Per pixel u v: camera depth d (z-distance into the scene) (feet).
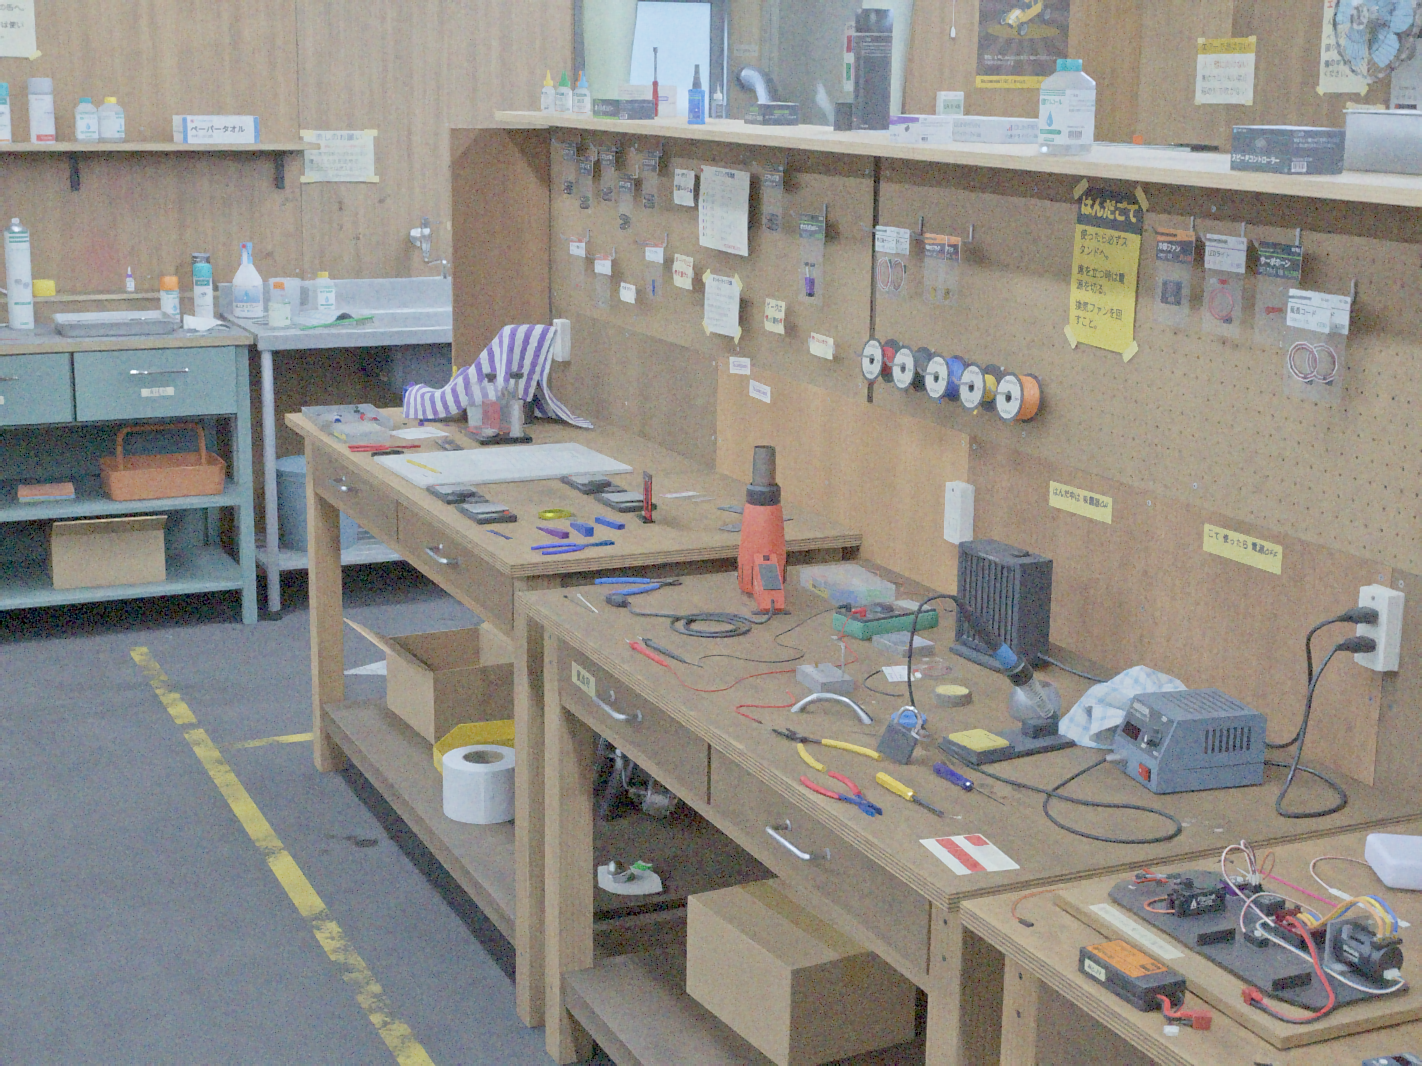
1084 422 9.456
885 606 9.938
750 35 31.497
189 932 12.525
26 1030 11.239
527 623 10.851
